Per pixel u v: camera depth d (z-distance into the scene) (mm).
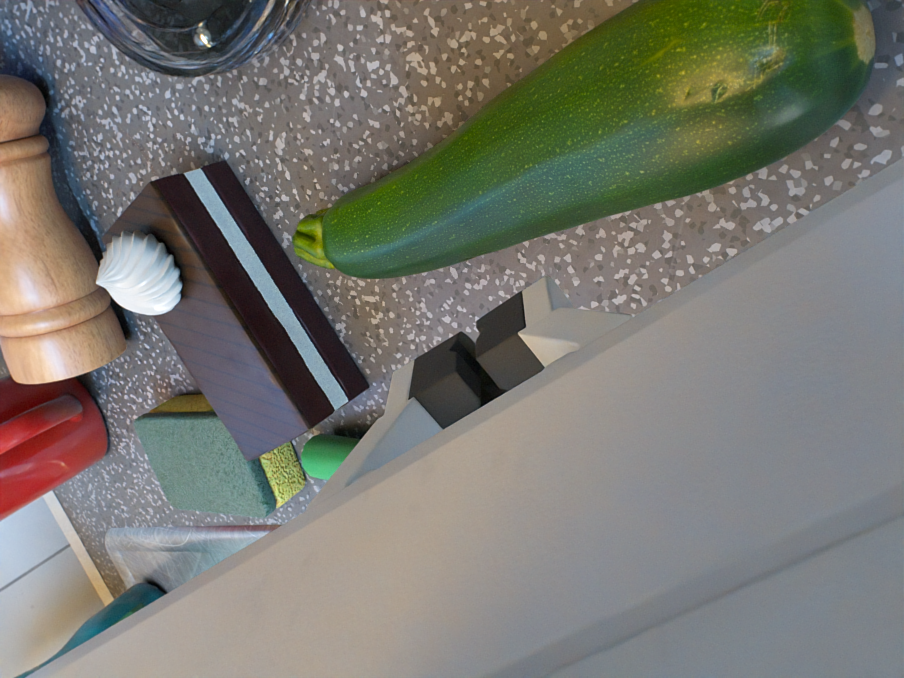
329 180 312
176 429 394
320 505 94
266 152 324
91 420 482
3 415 447
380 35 272
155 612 99
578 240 263
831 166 213
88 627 511
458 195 232
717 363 66
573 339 102
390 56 274
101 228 410
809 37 161
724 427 59
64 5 354
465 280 296
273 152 322
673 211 242
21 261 377
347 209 270
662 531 55
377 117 287
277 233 340
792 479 51
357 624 69
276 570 87
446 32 258
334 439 355
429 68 267
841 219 70
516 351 120
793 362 60
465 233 241
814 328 61
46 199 386
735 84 168
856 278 63
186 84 333
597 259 263
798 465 52
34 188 379
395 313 322
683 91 174
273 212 336
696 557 51
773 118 170
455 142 231
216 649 82
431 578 68
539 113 203
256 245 333
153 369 439
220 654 80
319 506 94
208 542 478
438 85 268
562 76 198
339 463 341
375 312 328
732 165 184
